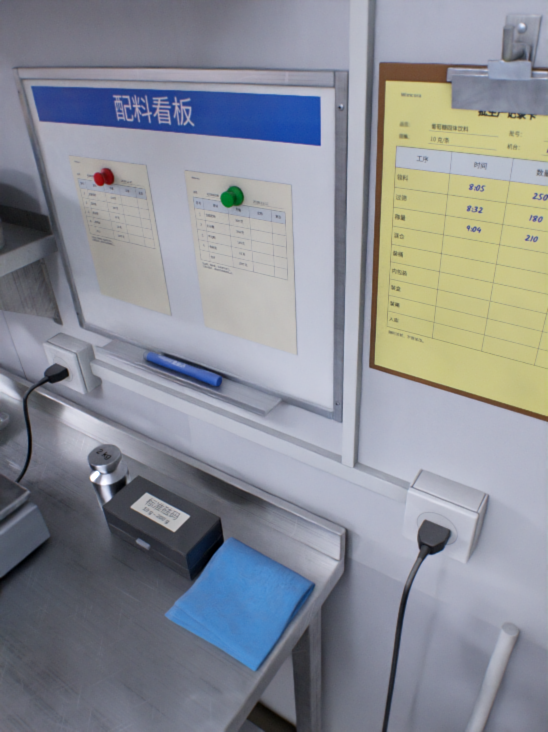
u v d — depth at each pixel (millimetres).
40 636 751
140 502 862
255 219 636
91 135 717
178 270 752
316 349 683
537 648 739
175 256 741
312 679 979
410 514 685
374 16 468
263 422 827
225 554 819
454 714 930
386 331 618
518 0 407
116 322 894
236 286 705
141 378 944
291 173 581
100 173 720
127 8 603
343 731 1208
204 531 810
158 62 616
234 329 746
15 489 828
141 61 628
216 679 693
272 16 519
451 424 638
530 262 492
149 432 1027
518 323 527
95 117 697
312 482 832
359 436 730
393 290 586
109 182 734
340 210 566
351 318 623
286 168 581
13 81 765
